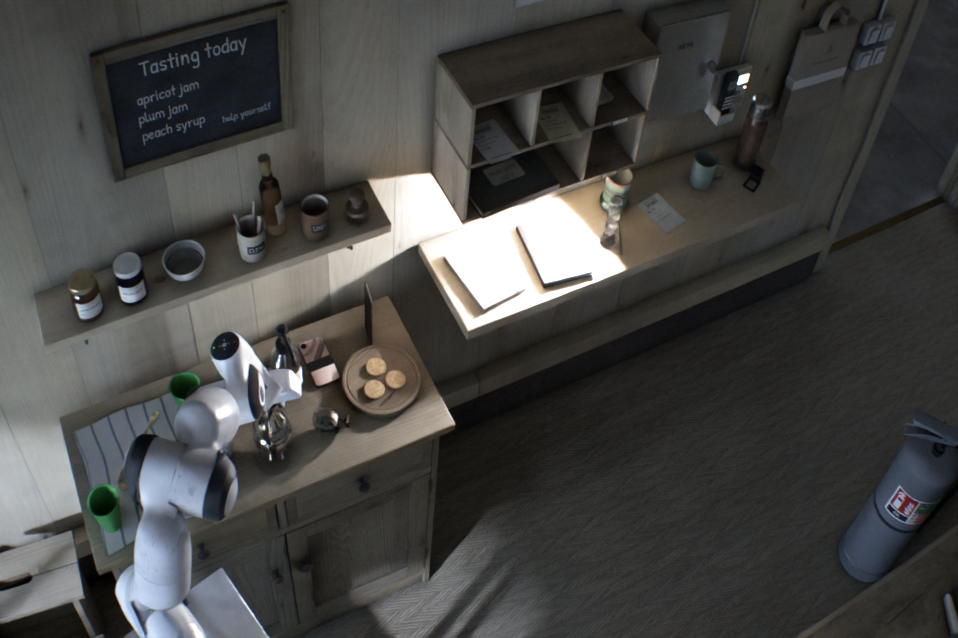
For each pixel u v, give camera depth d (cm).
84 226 221.1
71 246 222.9
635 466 359.1
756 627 323.1
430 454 269.5
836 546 344.2
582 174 267.7
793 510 352.4
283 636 304.5
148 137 212.9
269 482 243.9
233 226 244.1
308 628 309.1
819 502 355.2
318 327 274.8
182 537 168.3
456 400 341.5
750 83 312.2
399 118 249.1
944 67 542.0
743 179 314.3
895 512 307.3
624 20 257.4
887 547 319.1
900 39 339.2
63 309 223.8
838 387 389.1
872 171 474.6
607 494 351.0
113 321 223.0
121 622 304.8
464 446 358.4
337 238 244.5
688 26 266.3
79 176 211.3
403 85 242.3
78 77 194.8
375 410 257.7
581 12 254.9
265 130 228.1
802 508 353.2
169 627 180.2
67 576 263.0
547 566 332.0
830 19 310.0
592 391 378.0
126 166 215.0
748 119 304.5
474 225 290.9
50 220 214.8
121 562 227.0
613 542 339.4
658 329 385.2
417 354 272.1
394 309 281.0
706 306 392.7
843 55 314.3
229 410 182.4
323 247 242.4
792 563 339.0
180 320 257.9
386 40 230.1
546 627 318.4
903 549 345.0
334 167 249.4
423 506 287.7
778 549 342.1
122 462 242.9
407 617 316.6
